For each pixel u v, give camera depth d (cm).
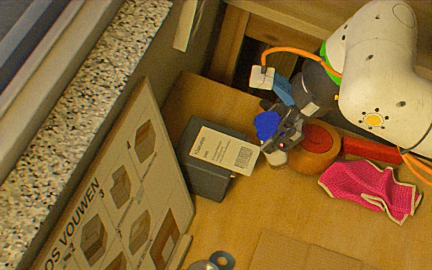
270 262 159.5
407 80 125.0
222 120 179.2
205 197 164.8
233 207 165.8
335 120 247.3
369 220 174.2
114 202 132.0
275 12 203.8
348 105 123.6
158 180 146.1
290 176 175.2
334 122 247.3
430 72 207.7
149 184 143.0
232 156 163.8
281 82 145.7
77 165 114.5
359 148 180.7
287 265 160.2
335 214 172.5
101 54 128.0
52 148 114.6
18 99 112.4
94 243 126.8
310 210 171.2
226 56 218.8
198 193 164.4
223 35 214.4
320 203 173.1
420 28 216.6
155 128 144.2
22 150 112.7
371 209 176.3
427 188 184.9
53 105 119.3
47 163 112.8
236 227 163.0
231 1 203.9
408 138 126.6
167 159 149.1
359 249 168.7
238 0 203.4
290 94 146.5
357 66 125.4
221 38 215.2
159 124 145.6
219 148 164.1
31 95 113.5
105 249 130.0
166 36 152.4
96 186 126.7
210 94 182.8
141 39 132.5
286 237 164.2
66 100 120.4
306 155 172.8
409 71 126.9
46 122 117.0
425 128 125.8
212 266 151.8
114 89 124.4
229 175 160.8
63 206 121.4
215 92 183.6
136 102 137.5
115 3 132.3
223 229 161.8
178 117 176.0
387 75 123.7
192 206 160.1
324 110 145.3
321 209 172.2
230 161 162.9
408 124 125.0
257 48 292.7
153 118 143.4
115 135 131.5
